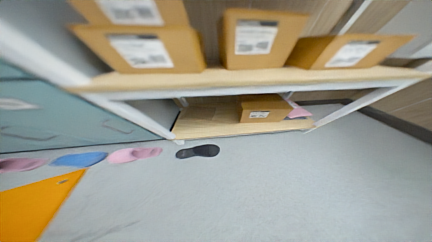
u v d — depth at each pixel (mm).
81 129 327
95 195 360
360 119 726
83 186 383
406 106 595
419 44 327
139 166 446
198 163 457
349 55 229
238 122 539
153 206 336
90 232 289
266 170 432
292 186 383
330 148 523
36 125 281
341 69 266
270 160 469
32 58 123
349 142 555
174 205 338
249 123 532
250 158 477
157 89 183
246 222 305
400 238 280
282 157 481
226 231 291
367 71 246
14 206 328
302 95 746
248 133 484
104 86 165
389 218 312
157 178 406
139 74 223
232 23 174
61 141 390
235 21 173
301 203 342
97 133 365
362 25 379
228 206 336
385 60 538
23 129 292
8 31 111
